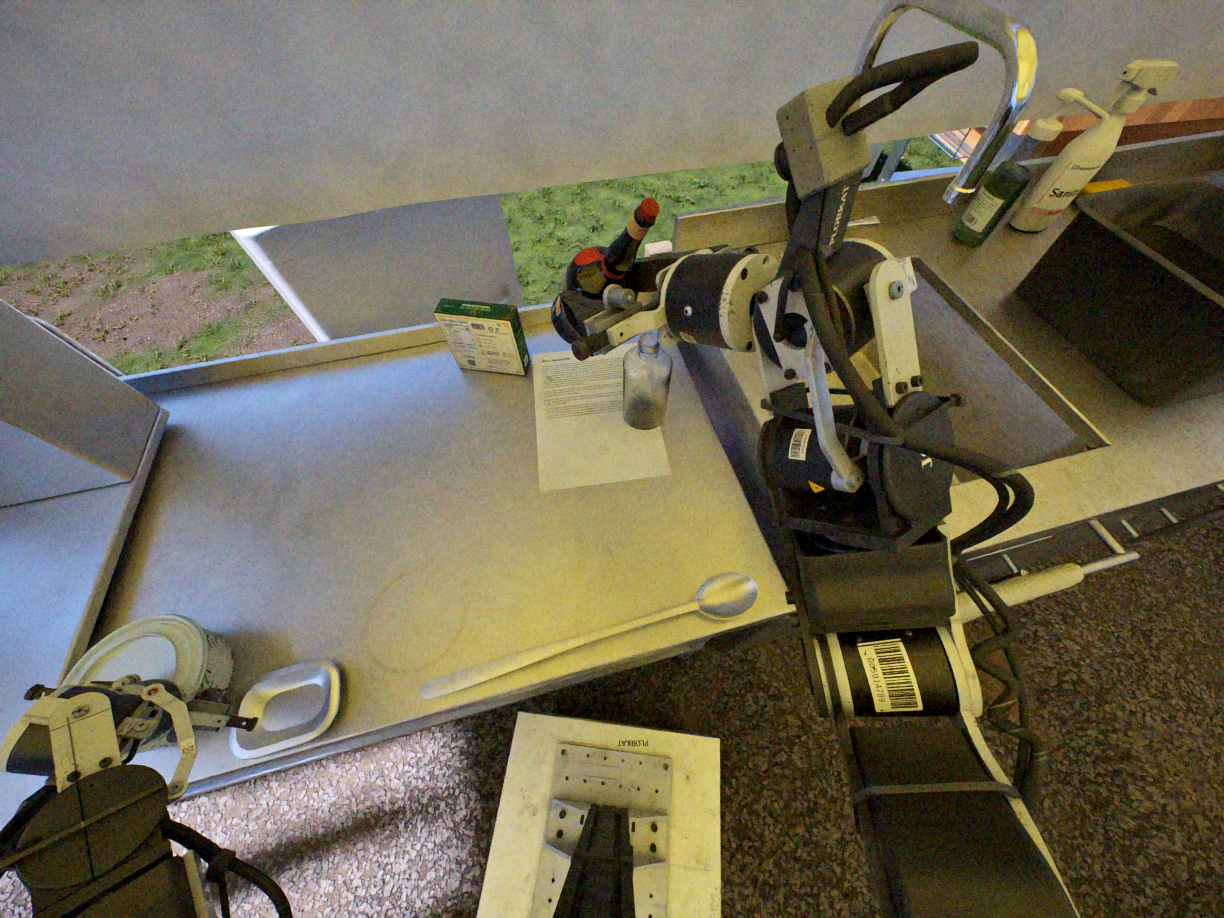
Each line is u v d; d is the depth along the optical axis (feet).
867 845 0.641
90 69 1.625
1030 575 1.928
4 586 1.868
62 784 0.944
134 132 1.798
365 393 2.549
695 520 2.122
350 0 1.653
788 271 0.651
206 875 1.044
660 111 2.222
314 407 2.496
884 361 0.646
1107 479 1.863
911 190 2.695
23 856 0.838
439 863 3.363
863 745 0.777
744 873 3.327
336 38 1.725
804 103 0.554
